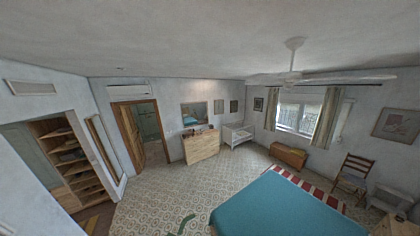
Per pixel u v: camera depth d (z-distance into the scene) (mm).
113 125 2181
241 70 2031
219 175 2683
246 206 1411
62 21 420
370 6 389
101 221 1635
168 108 2749
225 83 3558
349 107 1902
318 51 981
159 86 2494
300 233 1082
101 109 1999
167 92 2631
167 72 1970
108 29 539
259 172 2736
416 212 1316
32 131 1231
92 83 1823
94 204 1888
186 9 454
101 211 1793
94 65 1162
